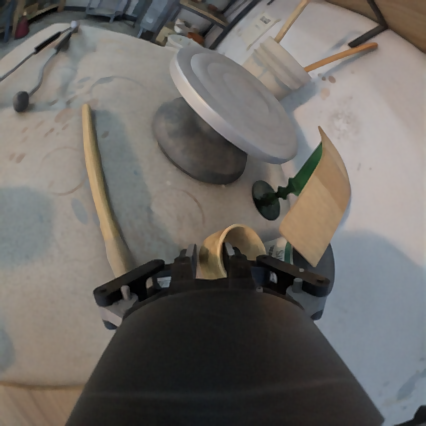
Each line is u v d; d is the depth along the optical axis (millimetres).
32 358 63
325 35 268
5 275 75
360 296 193
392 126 174
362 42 181
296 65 224
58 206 122
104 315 78
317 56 300
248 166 293
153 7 1149
